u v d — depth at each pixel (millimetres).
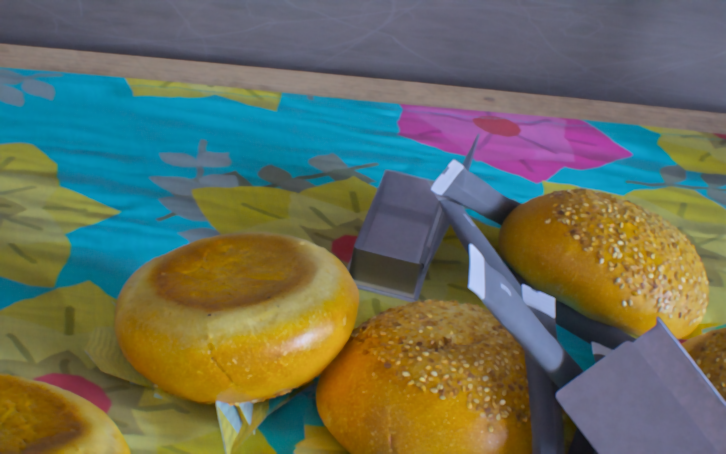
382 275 598
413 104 764
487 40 806
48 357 526
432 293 608
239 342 485
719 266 671
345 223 645
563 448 490
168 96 720
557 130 765
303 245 531
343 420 500
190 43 778
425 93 778
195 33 776
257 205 645
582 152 748
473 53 807
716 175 753
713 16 823
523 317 466
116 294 567
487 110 773
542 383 501
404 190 660
